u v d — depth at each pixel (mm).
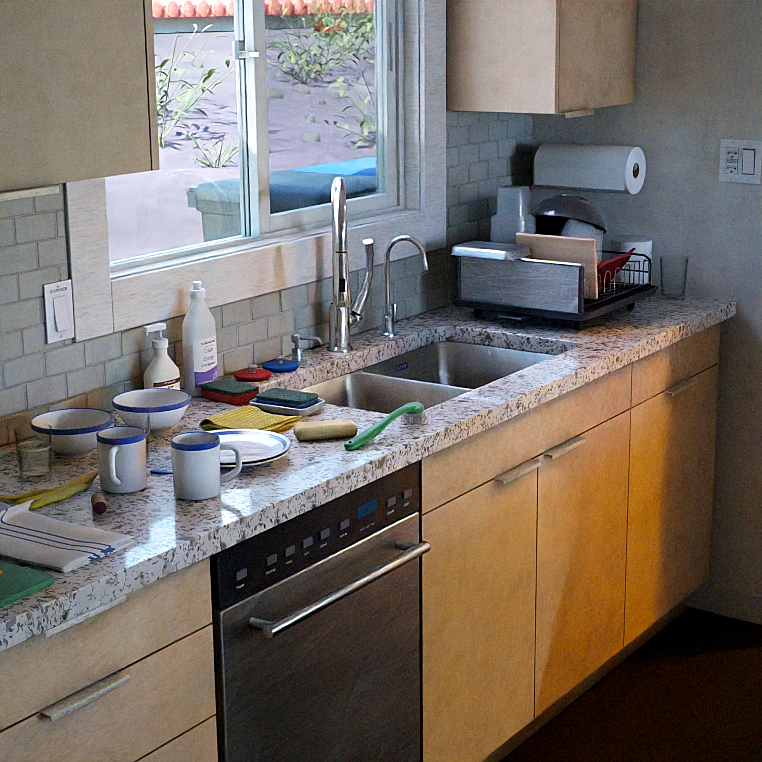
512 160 4271
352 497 2730
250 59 3386
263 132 3439
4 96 2309
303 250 3506
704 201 4101
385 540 2841
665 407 3869
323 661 2721
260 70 3402
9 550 2262
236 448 2526
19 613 2052
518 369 3745
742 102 3985
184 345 3147
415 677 2998
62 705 2165
